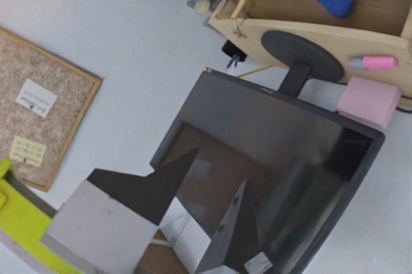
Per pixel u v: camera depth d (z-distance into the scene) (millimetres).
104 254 103
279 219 432
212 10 842
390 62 351
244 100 590
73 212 106
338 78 537
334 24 533
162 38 871
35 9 647
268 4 621
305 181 425
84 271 97
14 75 673
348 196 369
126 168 970
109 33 784
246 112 573
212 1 748
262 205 464
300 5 543
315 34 446
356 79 499
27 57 677
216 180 562
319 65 535
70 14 706
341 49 438
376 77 448
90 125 855
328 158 411
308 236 387
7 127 709
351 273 489
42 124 764
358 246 502
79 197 110
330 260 532
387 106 428
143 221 117
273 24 520
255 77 916
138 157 979
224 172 555
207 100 682
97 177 121
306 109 472
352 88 499
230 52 891
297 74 575
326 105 683
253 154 519
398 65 361
